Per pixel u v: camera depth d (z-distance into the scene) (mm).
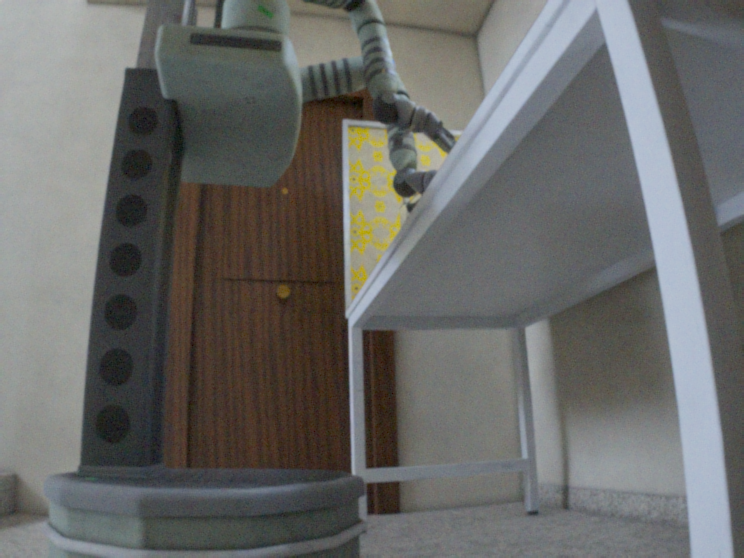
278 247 2583
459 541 1598
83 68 2604
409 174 1347
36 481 2026
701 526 362
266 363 2416
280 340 2459
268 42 980
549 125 827
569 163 948
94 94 2575
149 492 686
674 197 415
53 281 2278
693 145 431
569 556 1261
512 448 2494
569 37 575
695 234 401
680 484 1443
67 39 2633
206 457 2253
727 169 961
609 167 962
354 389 1979
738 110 764
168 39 933
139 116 1030
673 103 440
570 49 587
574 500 1997
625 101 479
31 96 2501
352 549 896
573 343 2100
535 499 1998
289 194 2673
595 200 1105
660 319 1588
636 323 1709
